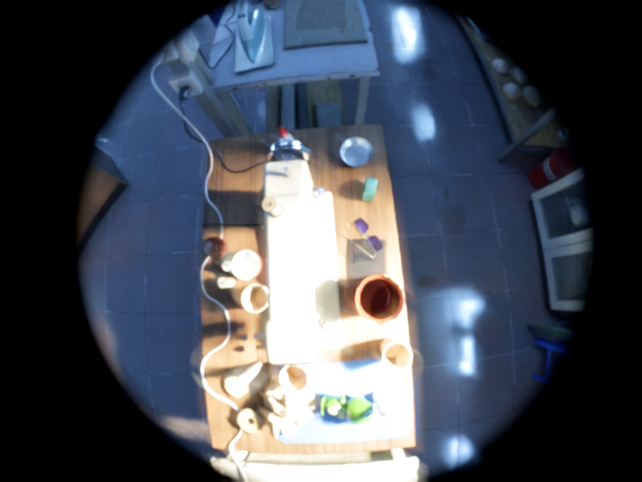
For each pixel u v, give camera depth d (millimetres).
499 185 1550
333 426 631
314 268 671
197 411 1326
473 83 1718
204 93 657
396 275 712
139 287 1483
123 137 1722
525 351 1340
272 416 589
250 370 603
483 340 1367
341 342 638
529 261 1447
